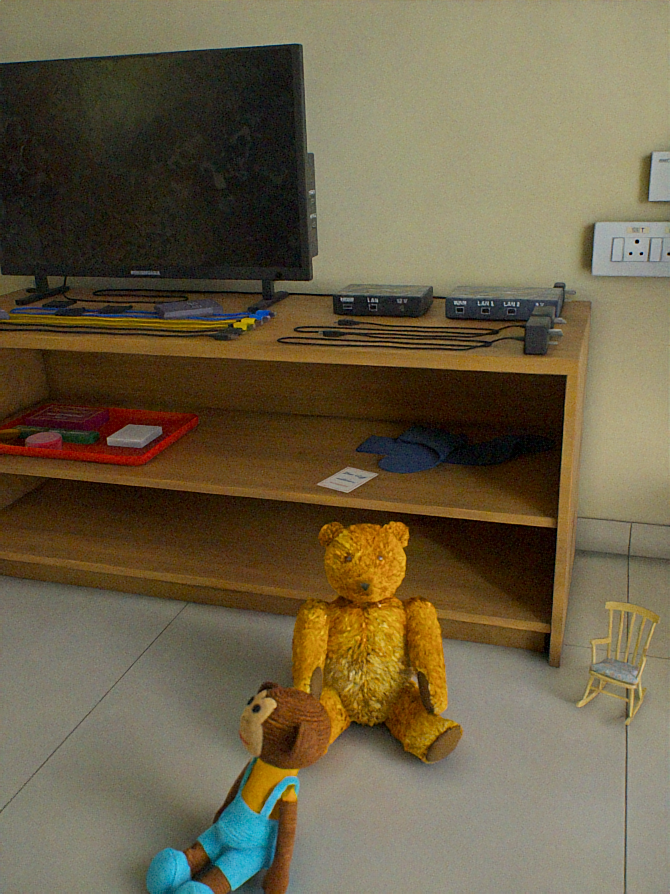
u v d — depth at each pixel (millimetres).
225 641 1614
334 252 1840
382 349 1398
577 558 1864
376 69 1687
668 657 1517
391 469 1626
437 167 1716
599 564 1836
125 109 1712
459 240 1752
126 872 1121
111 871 1124
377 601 1359
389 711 1354
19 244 1894
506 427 1830
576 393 1325
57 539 1864
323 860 1128
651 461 1789
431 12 1622
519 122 1642
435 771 1274
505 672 1493
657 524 1830
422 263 1791
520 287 1633
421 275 1800
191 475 1646
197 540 1835
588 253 1685
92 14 1821
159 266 1809
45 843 1172
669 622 1620
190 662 1555
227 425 1911
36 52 1888
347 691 1335
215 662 1552
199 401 2038
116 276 1849
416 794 1232
